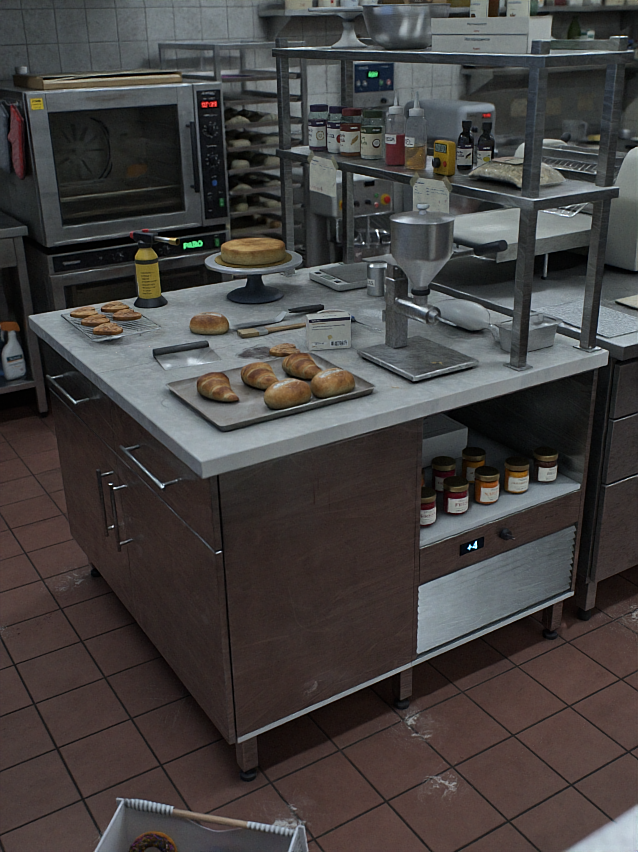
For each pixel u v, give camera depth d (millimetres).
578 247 3248
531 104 2006
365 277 2953
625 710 2439
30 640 2766
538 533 2482
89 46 4439
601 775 2232
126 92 3823
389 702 2486
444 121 5138
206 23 4704
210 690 2160
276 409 2026
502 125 5941
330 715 2443
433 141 5320
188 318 2681
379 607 2245
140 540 2366
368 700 2494
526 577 2531
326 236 5165
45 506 3538
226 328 2534
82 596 2975
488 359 2311
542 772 2245
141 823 1924
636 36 6236
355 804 2164
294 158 2889
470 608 2443
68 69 4422
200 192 4148
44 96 3657
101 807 2171
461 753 2308
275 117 4375
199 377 2117
